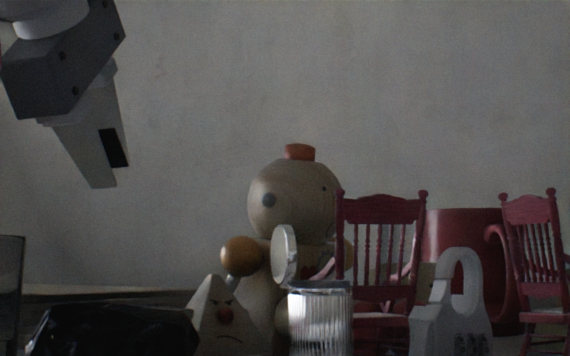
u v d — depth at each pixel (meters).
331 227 0.810
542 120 1.100
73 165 1.202
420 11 1.143
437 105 1.125
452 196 1.109
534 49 1.112
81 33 0.875
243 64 1.176
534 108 1.104
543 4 1.116
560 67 1.104
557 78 1.103
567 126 1.094
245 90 1.171
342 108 1.146
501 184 1.100
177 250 1.162
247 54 1.176
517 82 1.111
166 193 1.174
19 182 1.214
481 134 1.111
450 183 1.111
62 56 0.842
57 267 1.190
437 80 1.129
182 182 1.172
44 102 0.843
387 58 1.143
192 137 1.176
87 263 1.182
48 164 1.209
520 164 1.099
